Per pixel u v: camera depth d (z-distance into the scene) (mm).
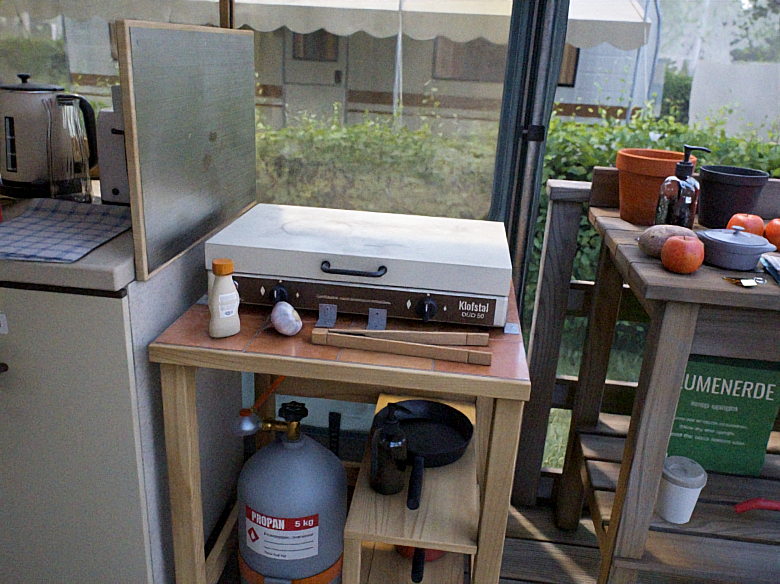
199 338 1097
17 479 1174
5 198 1331
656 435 1136
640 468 1161
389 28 4466
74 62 6578
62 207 1243
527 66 1484
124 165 1286
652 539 1277
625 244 1239
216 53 1259
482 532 1139
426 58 6165
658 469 1157
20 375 1098
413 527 1189
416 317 1175
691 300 1030
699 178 1483
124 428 1108
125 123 971
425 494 1278
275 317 1099
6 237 1092
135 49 954
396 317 1183
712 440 1480
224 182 1365
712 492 1427
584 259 3838
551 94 1450
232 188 1416
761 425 1450
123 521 1177
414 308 1170
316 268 1167
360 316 1222
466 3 4740
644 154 1448
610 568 1240
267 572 1342
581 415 1653
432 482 1315
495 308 1151
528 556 1669
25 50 12131
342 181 3802
